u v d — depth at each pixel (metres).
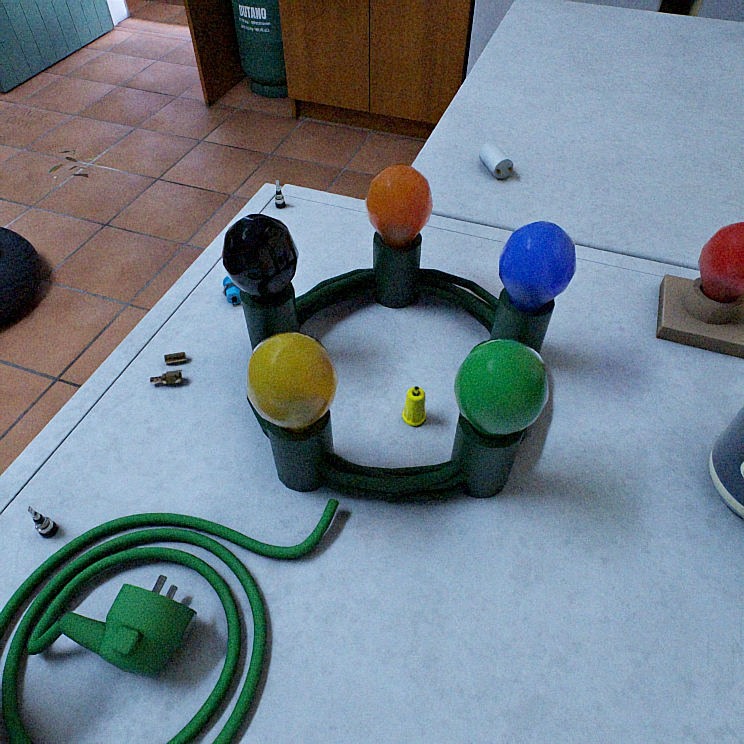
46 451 0.347
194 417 0.362
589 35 0.816
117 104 2.522
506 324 0.362
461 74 2.065
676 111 0.667
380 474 0.315
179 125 2.402
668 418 0.363
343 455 0.344
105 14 3.000
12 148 2.274
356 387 0.378
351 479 0.310
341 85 2.248
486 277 0.451
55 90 2.608
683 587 0.294
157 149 2.274
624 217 0.530
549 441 0.352
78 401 0.372
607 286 0.445
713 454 0.324
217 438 0.352
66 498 0.325
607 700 0.261
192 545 0.307
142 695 0.261
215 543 0.302
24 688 0.263
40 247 1.867
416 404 0.344
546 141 0.620
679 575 0.298
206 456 0.343
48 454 0.346
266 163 2.211
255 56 2.424
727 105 0.678
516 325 0.357
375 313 0.424
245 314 0.365
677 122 0.650
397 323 0.417
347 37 2.110
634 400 0.373
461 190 0.558
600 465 0.341
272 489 0.329
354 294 0.421
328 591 0.292
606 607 0.287
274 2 2.271
